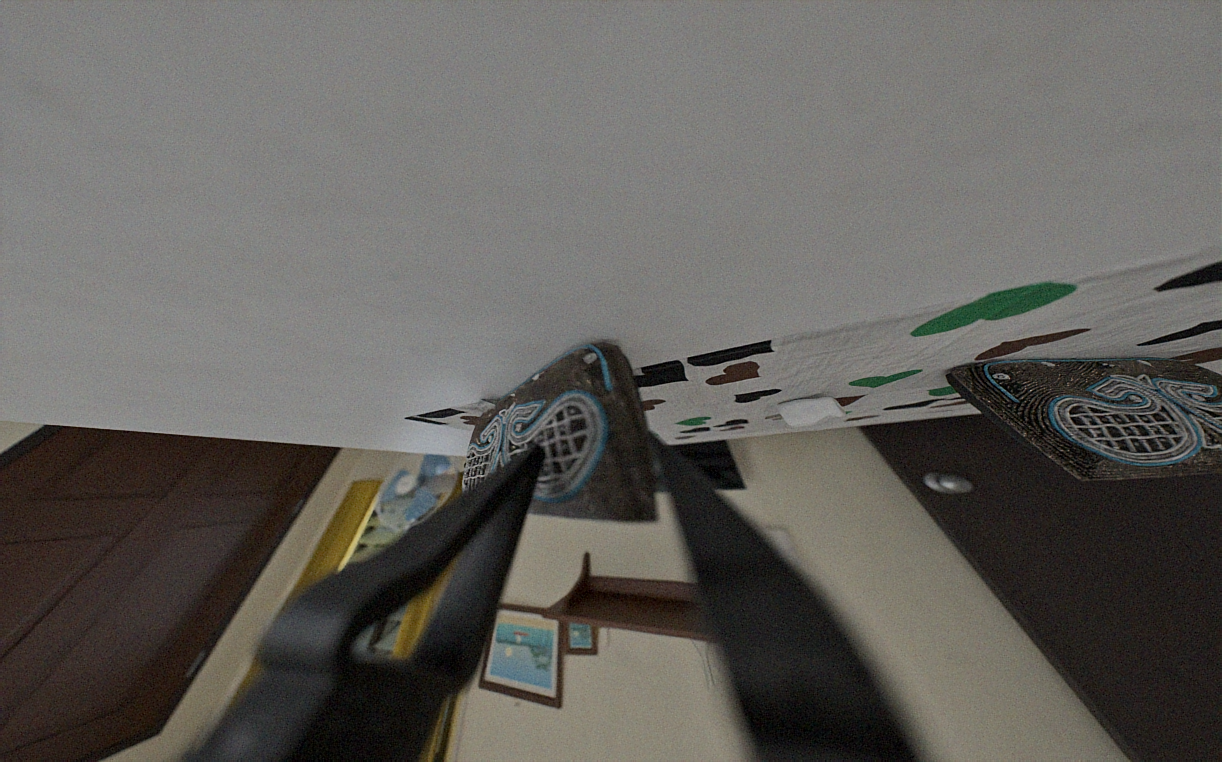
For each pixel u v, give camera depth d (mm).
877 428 749
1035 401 169
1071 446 154
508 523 87
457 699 877
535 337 136
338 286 96
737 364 180
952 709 551
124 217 70
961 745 525
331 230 76
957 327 146
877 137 62
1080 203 80
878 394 271
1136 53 51
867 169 68
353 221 74
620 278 100
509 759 749
